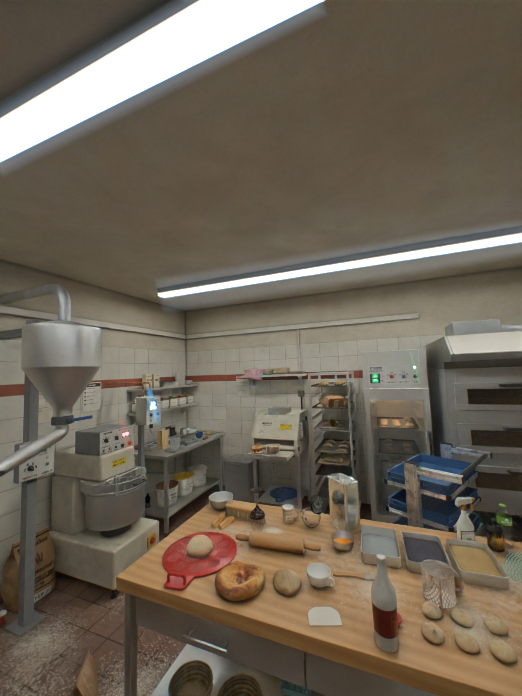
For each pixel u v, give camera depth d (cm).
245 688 147.3
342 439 383.5
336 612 113.0
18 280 269.1
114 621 220.7
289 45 95.9
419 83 110.5
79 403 315.2
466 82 110.8
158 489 358.0
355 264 275.6
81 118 109.4
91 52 94.6
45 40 92.0
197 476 417.3
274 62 101.1
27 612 220.0
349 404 324.9
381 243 253.1
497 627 101.7
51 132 115.1
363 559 141.4
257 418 379.1
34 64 98.9
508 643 98.3
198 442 398.7
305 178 163.2
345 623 108.3
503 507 150.9
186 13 79.9
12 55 95.9
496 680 87.0
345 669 100.5
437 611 109.1
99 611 230.6
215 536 166.6
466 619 105.0
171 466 442.3
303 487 405.4
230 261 281.9
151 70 93.0
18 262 265.8
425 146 142.5
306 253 269.1
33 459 224.7
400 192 179.6
